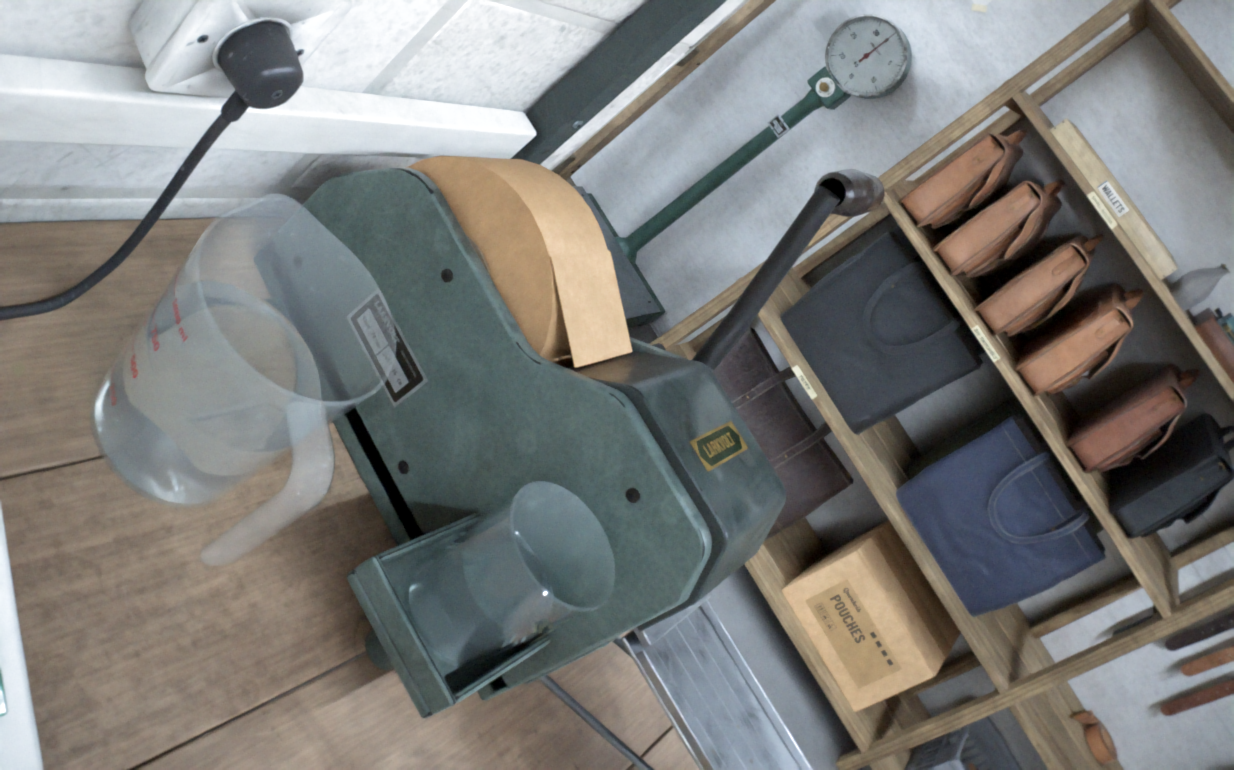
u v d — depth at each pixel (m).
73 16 0.457
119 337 0.571
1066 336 2.061
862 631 2.322
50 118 0.466
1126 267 2.338
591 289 0.621
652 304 2.864
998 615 2.324
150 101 0.502
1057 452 2.048
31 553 0.452
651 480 0.534
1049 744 2.086
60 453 0.497
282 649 0.523
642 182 3.030
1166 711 2.244
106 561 0.479
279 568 0.556
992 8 2.493
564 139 0.834
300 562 0.569
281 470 0.602
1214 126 2.226
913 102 2.607
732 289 2.434
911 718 2.503
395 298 0.625
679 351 2.833
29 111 0.453
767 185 2.825
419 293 0.615
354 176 0.641
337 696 0.529
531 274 0.599
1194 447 2.018
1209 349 1.926
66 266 0.572
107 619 0.460
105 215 0.621
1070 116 2.401
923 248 2.195
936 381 2.245
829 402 2.353
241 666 0.498
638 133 3.034
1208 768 2.225
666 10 0.758
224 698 0.480
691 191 2.847
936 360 2.250
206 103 0.534
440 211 0.606
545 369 0.568
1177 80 2.267
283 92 0.477
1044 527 2.120
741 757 0.564
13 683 0.333
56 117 0.468
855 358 2.337
